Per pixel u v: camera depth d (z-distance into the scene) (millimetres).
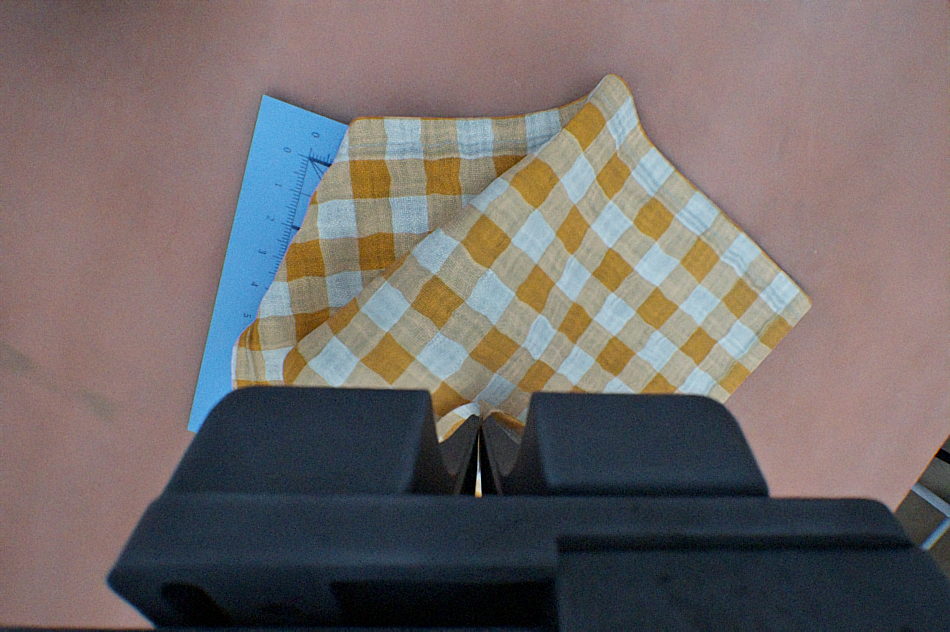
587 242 181
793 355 210
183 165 170
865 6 179
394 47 167
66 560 201
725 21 175
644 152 181
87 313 178
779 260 199
